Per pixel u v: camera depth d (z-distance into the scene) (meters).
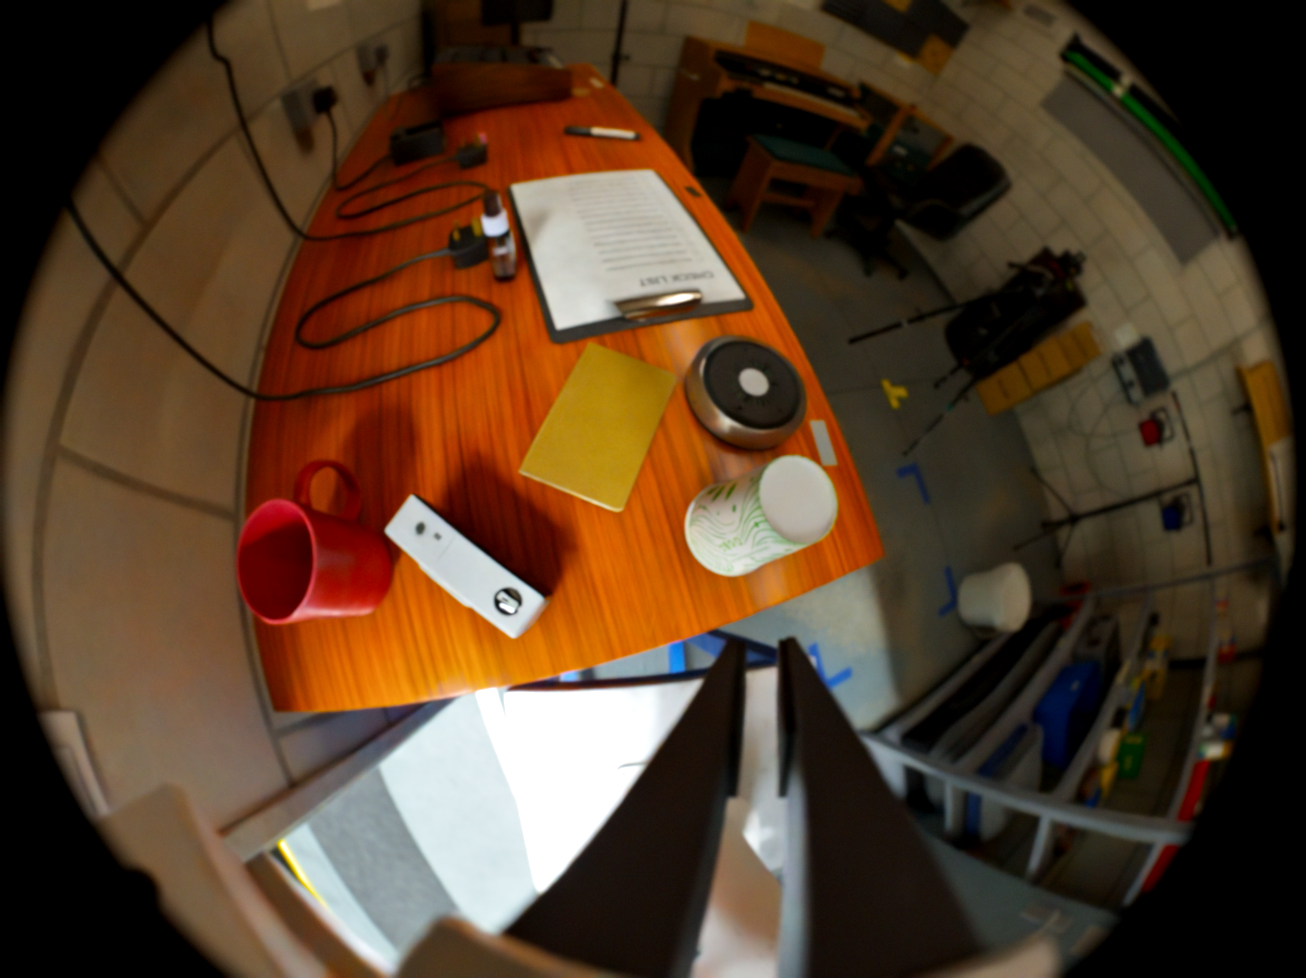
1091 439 1.232
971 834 0.542
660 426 0.318
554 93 0.477
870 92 1.228
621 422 0.309
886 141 1.386
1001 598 1.062
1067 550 1.493
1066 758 0.525
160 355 0.125
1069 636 0.818
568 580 0.273
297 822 0.143
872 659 1.193
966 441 1.583
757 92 1.085
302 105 0.189
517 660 0.251
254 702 0.180
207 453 0.195
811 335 1.558
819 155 1.317
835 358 1.544
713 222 0.412
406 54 0.534
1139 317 0.671
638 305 0.330
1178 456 0.603
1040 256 0.983
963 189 1.160
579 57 1.069
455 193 0.374
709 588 0.287
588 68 0.609
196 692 0.119
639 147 0.457
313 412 0.272
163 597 0.117
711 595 0.286
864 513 0.327
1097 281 0.867
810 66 1.058
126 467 0.094
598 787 0.304
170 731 0.076
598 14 0.815
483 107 0.459
